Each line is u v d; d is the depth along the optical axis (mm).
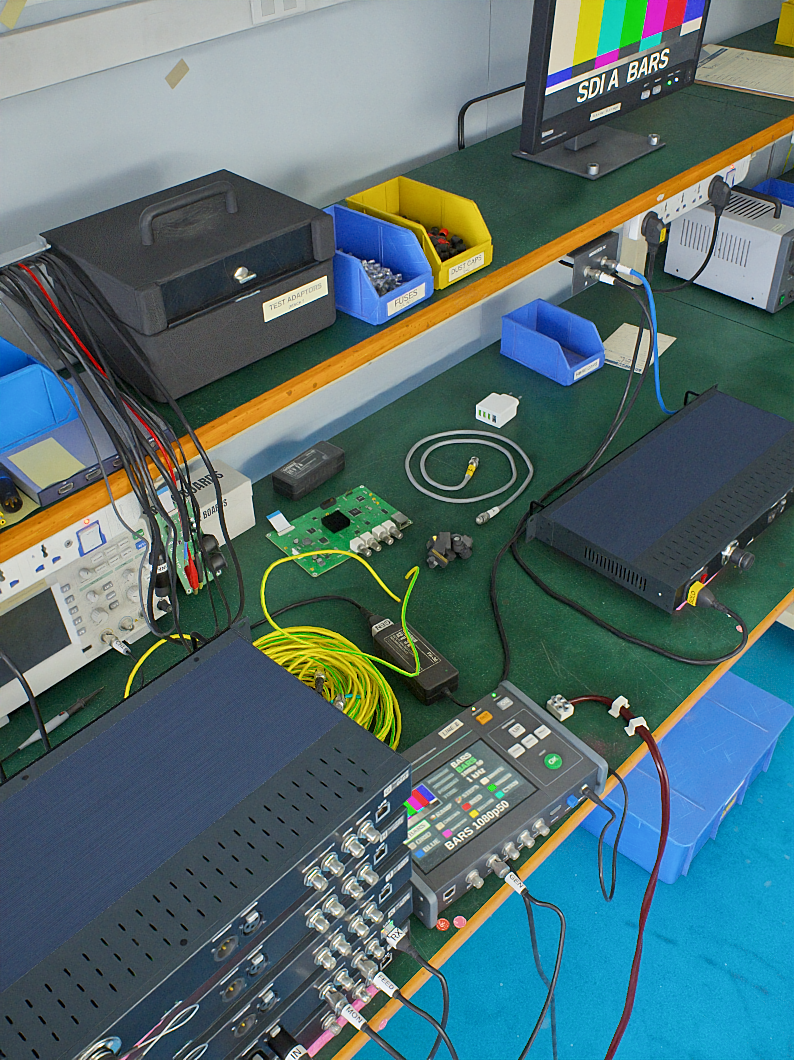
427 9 1520
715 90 1829
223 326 1100
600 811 1876
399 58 1523
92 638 1308
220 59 1307
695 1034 1653
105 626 1317
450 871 1042
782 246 1896
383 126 1561
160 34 1213
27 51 1110
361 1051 1647
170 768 842
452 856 1055
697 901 1829
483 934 1793
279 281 1130
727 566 1453
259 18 1296
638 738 1230
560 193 1500
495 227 1418
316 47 1406
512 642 1354
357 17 1434
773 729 1920
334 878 836
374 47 1480
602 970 1738
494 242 1382
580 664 1322
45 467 994
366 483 1619
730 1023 1664
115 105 1232
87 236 1111
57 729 1263
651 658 1326
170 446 1035
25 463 1001
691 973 1729
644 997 1701
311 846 784
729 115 1731
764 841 1916
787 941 1767
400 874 926
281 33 1356
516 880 1050
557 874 1877
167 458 1032
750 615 1379
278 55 1368
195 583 1131
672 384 1811
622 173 1551
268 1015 871
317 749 853
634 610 1392
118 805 816
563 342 1904
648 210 1500
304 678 1276
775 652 2272
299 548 1500
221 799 818
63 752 857
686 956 1752
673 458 1549
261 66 1356
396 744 1216
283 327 1161
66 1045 674
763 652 2273
